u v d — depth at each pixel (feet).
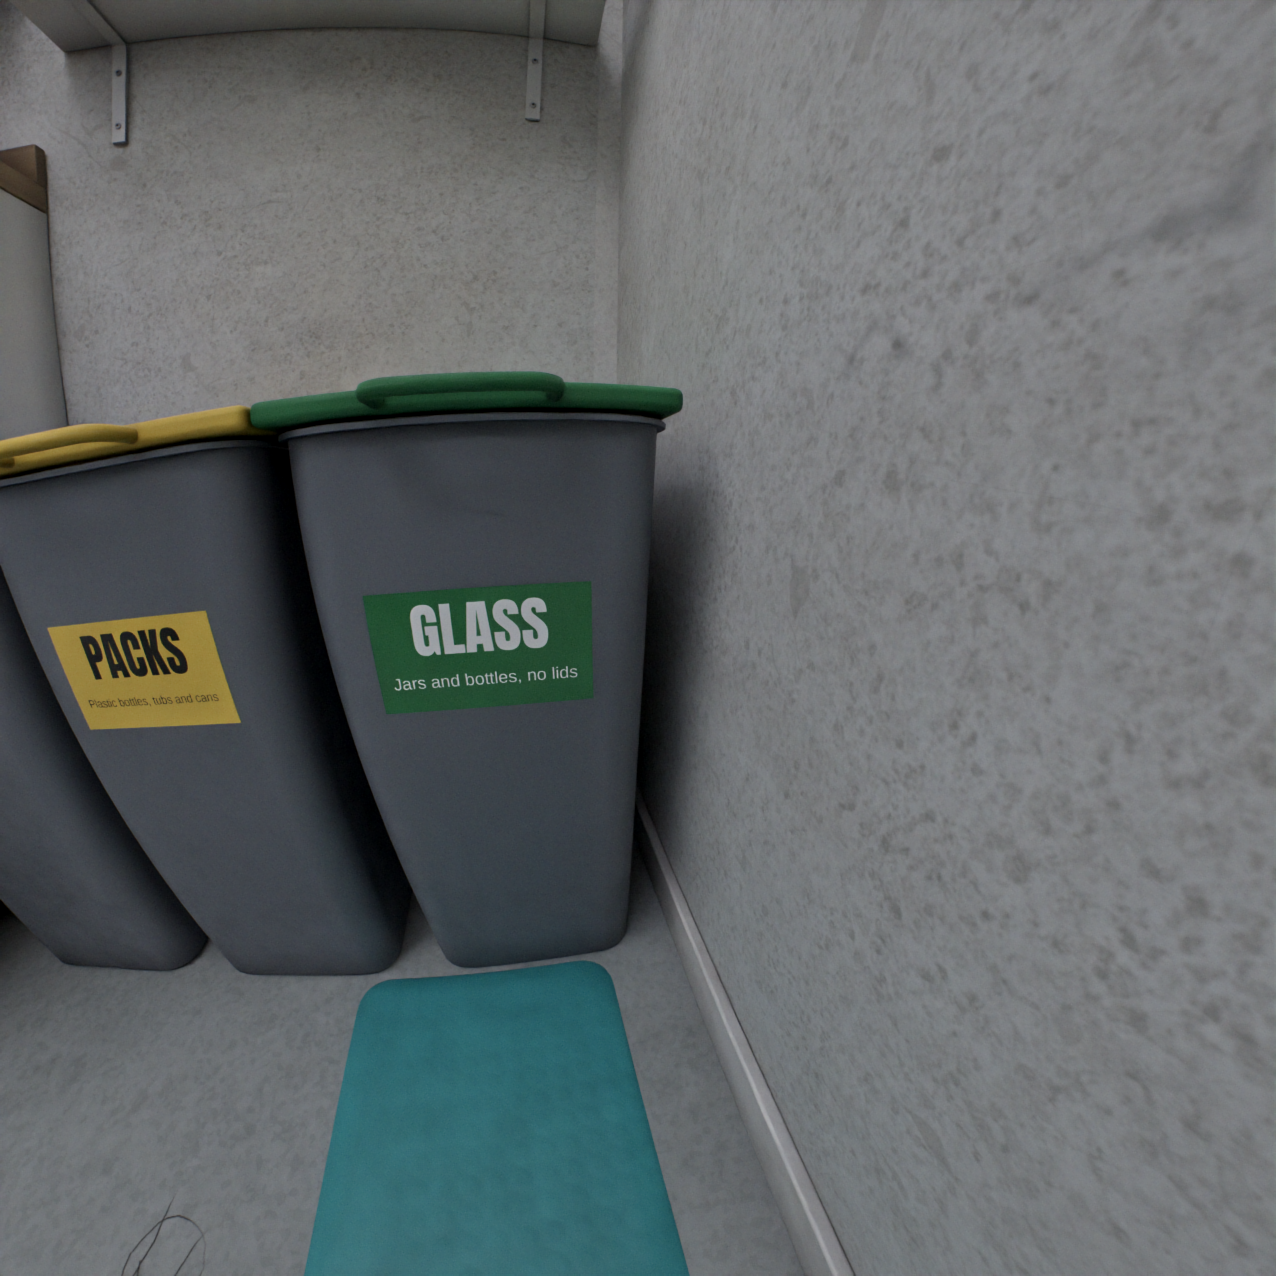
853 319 0.444
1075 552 0.256
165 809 0.755
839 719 0.567
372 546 0.707
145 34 0.674
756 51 0.459
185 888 0.836
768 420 0.668
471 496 0.723
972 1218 0.260
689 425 0.998
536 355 1.595
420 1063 0.864
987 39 0.188
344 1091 0.762
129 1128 0.534
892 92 0.287
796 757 0.675
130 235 0.963
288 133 1.008
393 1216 0.535
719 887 1.010
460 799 0.933
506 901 1.083
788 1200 0.555
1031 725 0.301
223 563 0.641
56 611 0.555
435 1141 0.693
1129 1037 0.187
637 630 0.917
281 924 0.948
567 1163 0.682
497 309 1.492
